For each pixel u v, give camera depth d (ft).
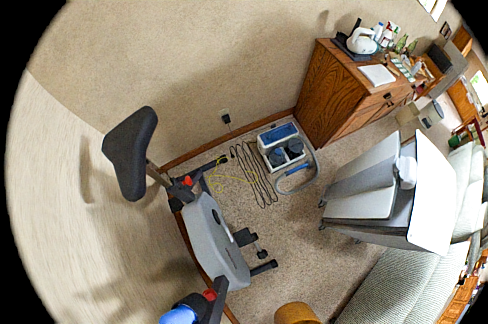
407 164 1.199
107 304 0.649
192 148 3.878
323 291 3.250
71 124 1.018
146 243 2.012
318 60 2.411
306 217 3.821
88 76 0.891
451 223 0.961
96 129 1.615
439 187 1.116
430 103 3.864
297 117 4.402
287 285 3.343
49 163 0.582
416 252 2.007
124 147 1.109
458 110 5.556
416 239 0.978
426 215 1.038
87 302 0.413
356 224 2.143
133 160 1.089
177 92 2.126
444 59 2.014
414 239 0.981
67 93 0.759
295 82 3.249
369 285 2.573
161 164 3.747
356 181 2.086
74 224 0.796
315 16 1.633
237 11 1.298
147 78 1.586
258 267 3.381
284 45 2.128
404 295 1.428
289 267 3.482
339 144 4.353
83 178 1.168
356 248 3.553
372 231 1.657
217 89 2.515
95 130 1.592
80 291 0.420
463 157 2.383
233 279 1.973
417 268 1.641
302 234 3.709
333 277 3.356
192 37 1.411
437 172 1.169
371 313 1.803
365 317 1.850
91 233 1.014
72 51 0.430
